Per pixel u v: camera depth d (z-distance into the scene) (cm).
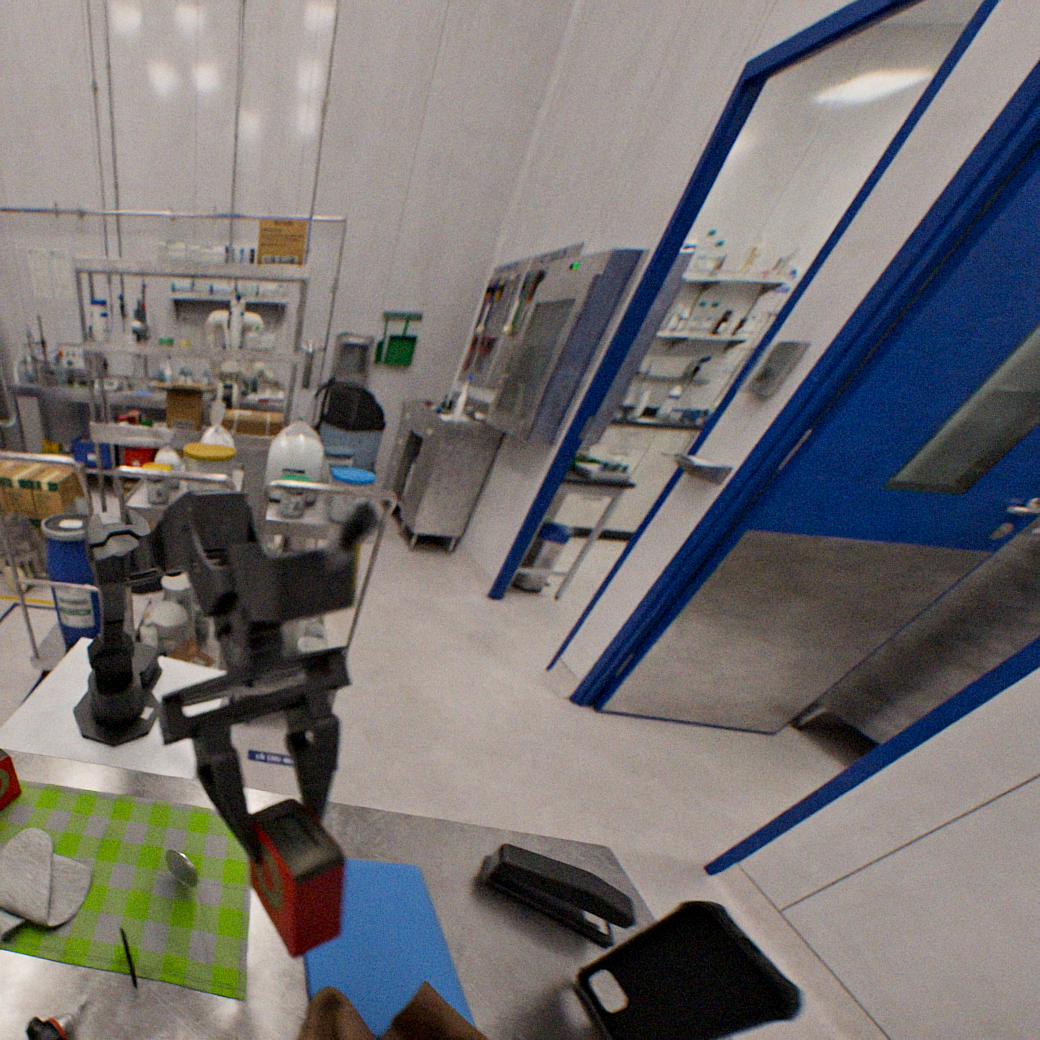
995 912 100.8
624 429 377.0
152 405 417.0
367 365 407.7
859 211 137.6
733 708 214.8
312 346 404.2
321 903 24.7
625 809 181.9
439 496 358.6
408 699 231.2
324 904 24.9
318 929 25.6
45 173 379.0
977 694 106.3
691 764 203.3
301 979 41.7
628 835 172.2
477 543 350.1
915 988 111.1
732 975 30.6
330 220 362.2
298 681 202.2
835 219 326.0
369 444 369.4
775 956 138.2
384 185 351.8
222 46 323.4
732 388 169.6
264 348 251.8
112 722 86.2
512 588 340.7
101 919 45.0
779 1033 123.9
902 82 288.1
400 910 46.2
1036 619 159.3
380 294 391.2
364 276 385.8
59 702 94.0
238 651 25.9
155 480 157.4
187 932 44.4
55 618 278.8
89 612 199.9
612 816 178.9
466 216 354.7
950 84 121.1
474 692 238.1
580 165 272.7
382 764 195.4
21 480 282.2
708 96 192.3
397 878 48.9
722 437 171.6
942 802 109.9
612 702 223.6
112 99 347.5
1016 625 163.3
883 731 194.0
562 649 245.2
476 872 50.8
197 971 41.8
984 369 133.3
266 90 332.4
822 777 200.4
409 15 302.8
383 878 48.8
